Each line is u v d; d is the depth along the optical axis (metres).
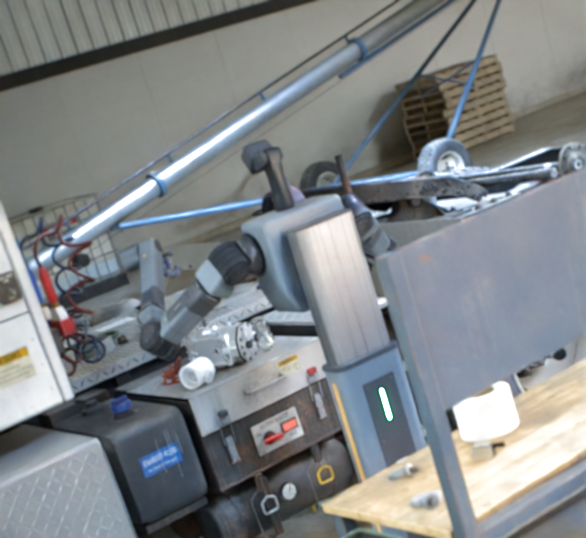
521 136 17.259
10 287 3.892
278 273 3.710
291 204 3.779
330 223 3.643
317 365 4.551
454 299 2.611
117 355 4.863
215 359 4.507
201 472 4.312
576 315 2.826
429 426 2.599
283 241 3.700
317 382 4.572
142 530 4.267
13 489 3.803
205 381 4.358
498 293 2.682
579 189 2.798
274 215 3.734
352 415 3.759
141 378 4.790
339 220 3.659
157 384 4.614
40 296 4.206
